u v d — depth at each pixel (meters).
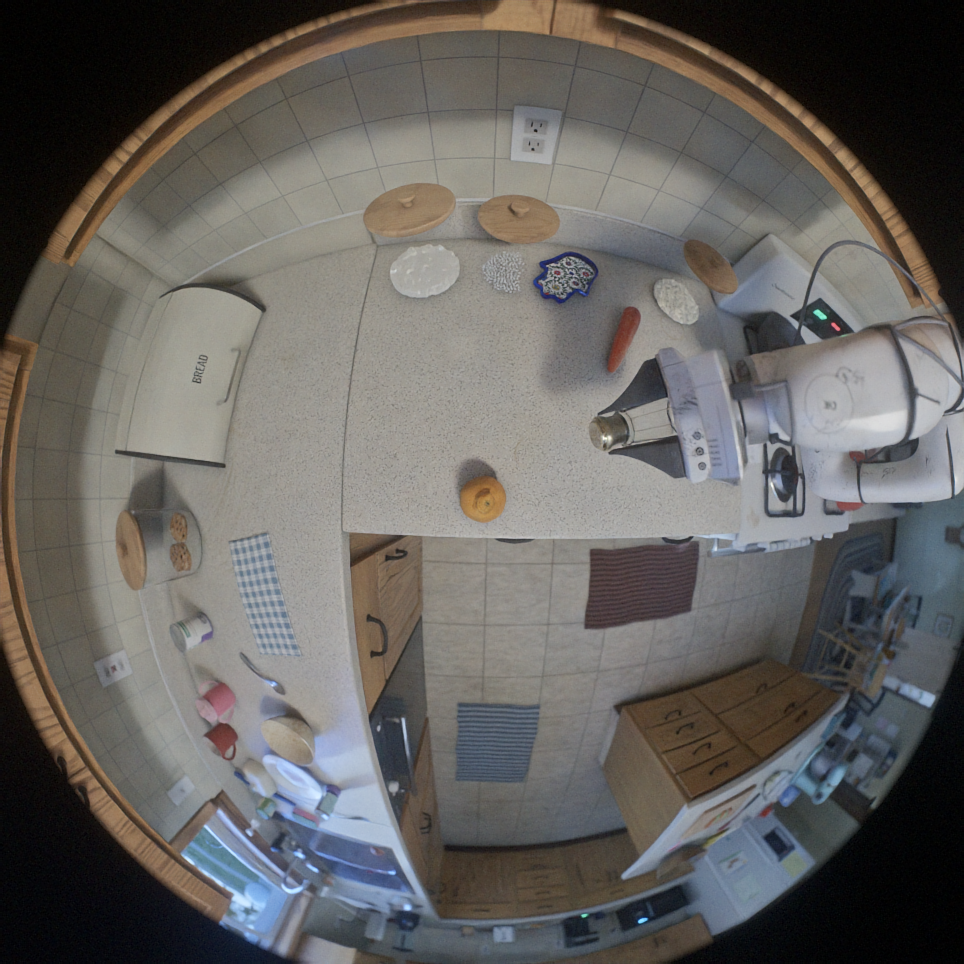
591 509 0.464
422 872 0.596
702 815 0.452
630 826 0.735
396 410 0.464
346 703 0.464
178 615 0.464
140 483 0.388
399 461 0.464
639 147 0.186
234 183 0.180
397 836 0.466
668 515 0.464
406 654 0.949
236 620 0.464
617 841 1.186
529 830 1.378
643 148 0.185
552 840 1.378
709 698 1.115
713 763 0.651
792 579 1.378
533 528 0.464
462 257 0.464
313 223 0.360
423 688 1.208
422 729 1.147
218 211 0.222
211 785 0.329
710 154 0.137
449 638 1.378
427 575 1.378
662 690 1.378
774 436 0.150
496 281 0.464
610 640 1.378
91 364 0.182
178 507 0.464
